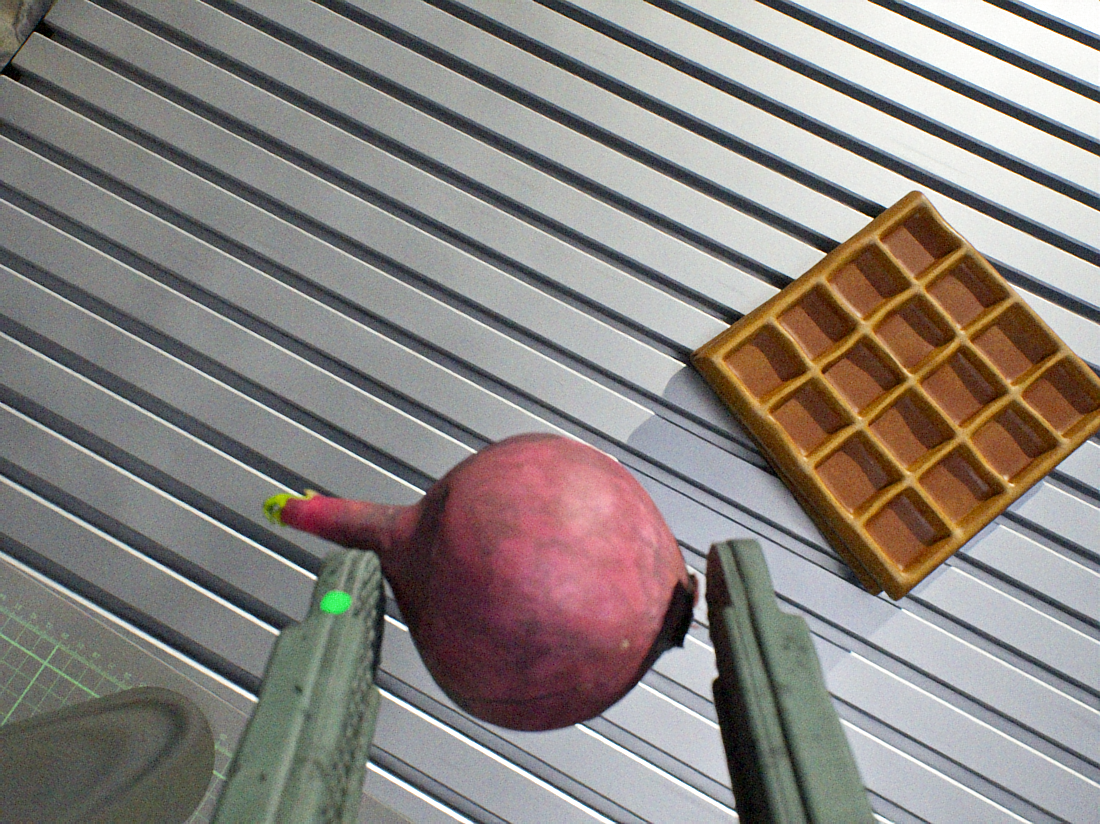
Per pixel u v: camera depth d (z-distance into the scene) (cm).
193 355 46.8
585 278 46.9
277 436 44.7
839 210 48.0
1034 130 49.2
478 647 17.1
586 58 49.8
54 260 46.6
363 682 17.5
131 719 35.0
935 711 42.1
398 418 45.0
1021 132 49.1
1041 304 46.9
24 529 43.5
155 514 43.7
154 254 46.8
